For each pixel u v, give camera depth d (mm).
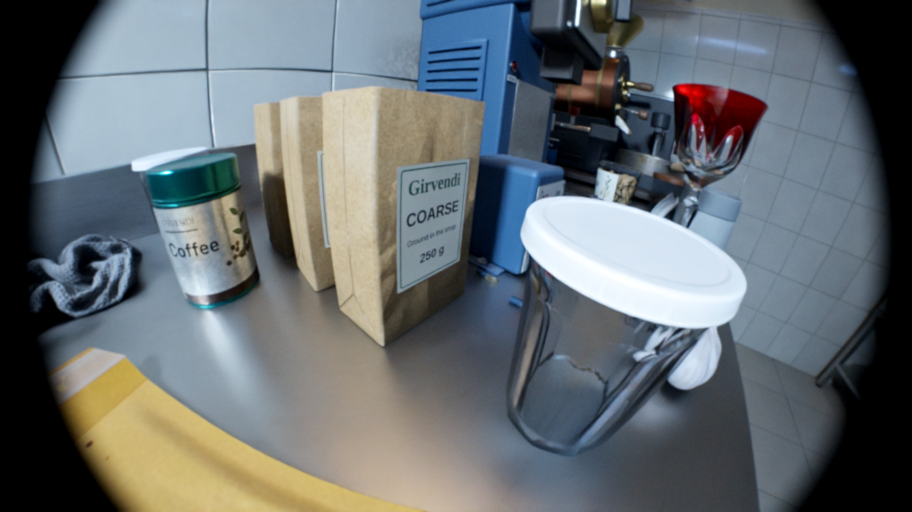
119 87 185
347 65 421
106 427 69
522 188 236
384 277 151
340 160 138
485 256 284
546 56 332
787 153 869
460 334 190
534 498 92
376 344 172
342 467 98
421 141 139
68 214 169
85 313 122
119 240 200
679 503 81
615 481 96
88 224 190
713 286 60
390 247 148
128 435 71
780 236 979
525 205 239
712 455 99
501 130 351
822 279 847
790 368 988
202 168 141
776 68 786
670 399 137
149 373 108
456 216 186
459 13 326
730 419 116
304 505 77
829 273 817
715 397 134
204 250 156
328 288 220
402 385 146
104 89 173
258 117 212
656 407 133
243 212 189
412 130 132
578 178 746
